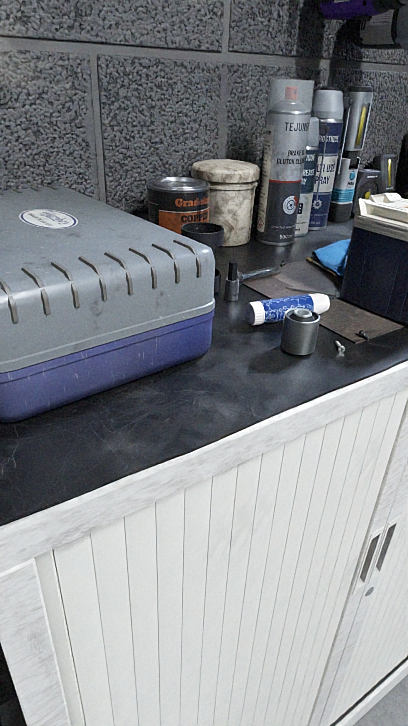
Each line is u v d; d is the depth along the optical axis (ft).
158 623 1.537
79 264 1.209
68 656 1.357
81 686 1.453
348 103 2.669
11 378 1.137
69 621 1.281
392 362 1.563
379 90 3.140
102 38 2.109
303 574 2.000
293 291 2.049
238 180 2.394
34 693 1.237
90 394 1.317
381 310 1.842
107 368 1.305
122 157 2.390
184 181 2.407
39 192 1.919
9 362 1.116
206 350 1.532
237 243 2.591
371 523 2.163
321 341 1.676
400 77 3.192
